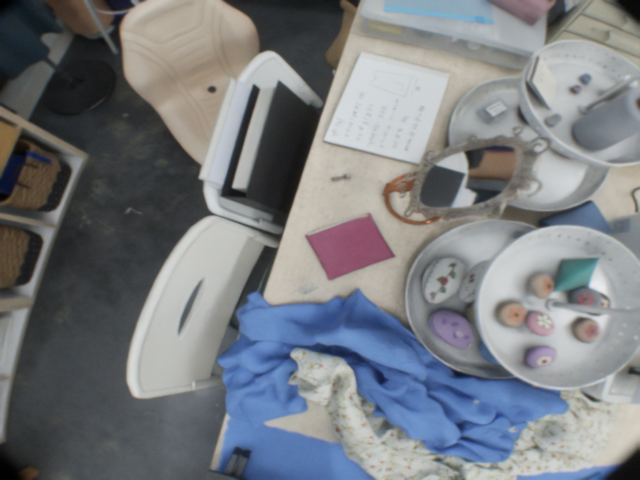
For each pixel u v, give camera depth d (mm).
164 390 628
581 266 407
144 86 1150
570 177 648
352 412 504
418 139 654
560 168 650
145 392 593
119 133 1451
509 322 429
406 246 634
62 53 1508
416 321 606
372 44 697
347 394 502
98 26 1320
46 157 1193
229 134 626
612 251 435
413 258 631
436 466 558
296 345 601
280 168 667
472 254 626
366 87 670
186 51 1146
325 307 610
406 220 633
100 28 1332
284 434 585
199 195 1409
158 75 1153
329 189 651
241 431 586
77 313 1339
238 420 583
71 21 1356
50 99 1460
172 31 1053
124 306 1343
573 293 436
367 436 506
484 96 670
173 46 1103
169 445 1262
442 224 640
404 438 558
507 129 662
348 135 655
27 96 1415
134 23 958
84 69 1476
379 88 670
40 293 1350
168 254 1374
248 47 1224
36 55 1054
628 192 650
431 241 636
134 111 1466
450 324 561
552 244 458
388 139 654
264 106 637
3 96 1379
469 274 556
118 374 1304
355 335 516
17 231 1210
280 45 1512
